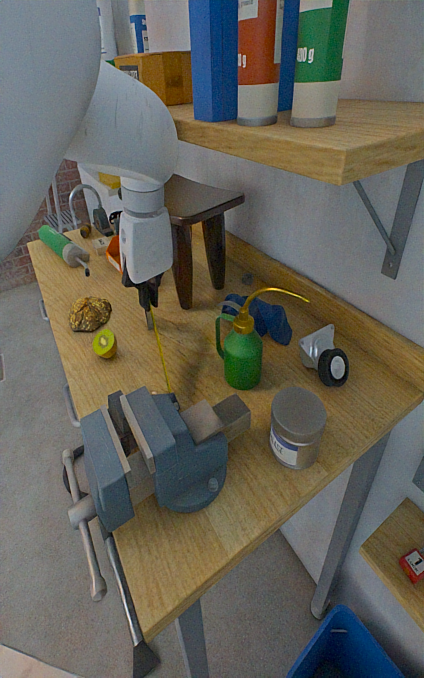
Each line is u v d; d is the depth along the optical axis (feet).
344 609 2.990
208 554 1.361
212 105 1.406
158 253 1.965
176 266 2.530
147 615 1.220
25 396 6.560
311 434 1.483
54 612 3.888
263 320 2.355
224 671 3.429
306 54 1.094
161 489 1.394
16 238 0.476
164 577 1.308
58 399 6.448
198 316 2.657
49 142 0.516
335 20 1.030
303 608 3.784
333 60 1.083
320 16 1.029
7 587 4.107
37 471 5.294
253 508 1.491
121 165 1.142
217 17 1.274
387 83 1.697
